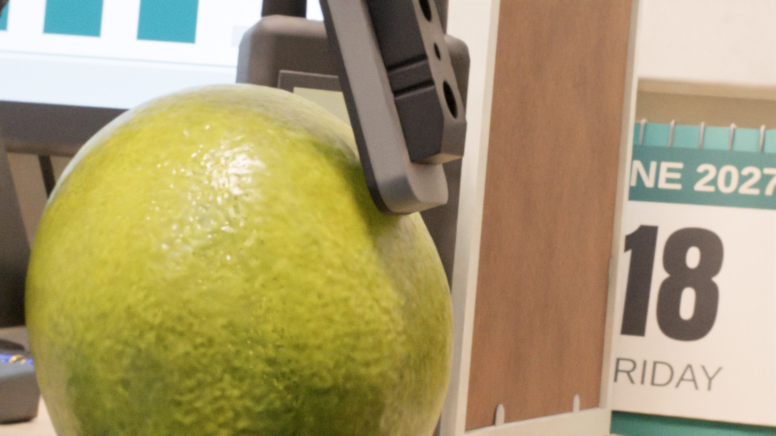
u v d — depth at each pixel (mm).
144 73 847
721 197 787
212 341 298
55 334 311
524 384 622
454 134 313
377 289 307
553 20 625
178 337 299
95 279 306
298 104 327
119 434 304
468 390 550
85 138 849
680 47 963
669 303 777
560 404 682
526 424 614
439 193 319
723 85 960
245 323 298
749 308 769
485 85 531
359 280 306
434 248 332
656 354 772
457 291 528
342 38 308
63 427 315
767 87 957
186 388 299
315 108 329
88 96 850
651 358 772
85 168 321
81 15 852
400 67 309
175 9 846
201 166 308
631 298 782
